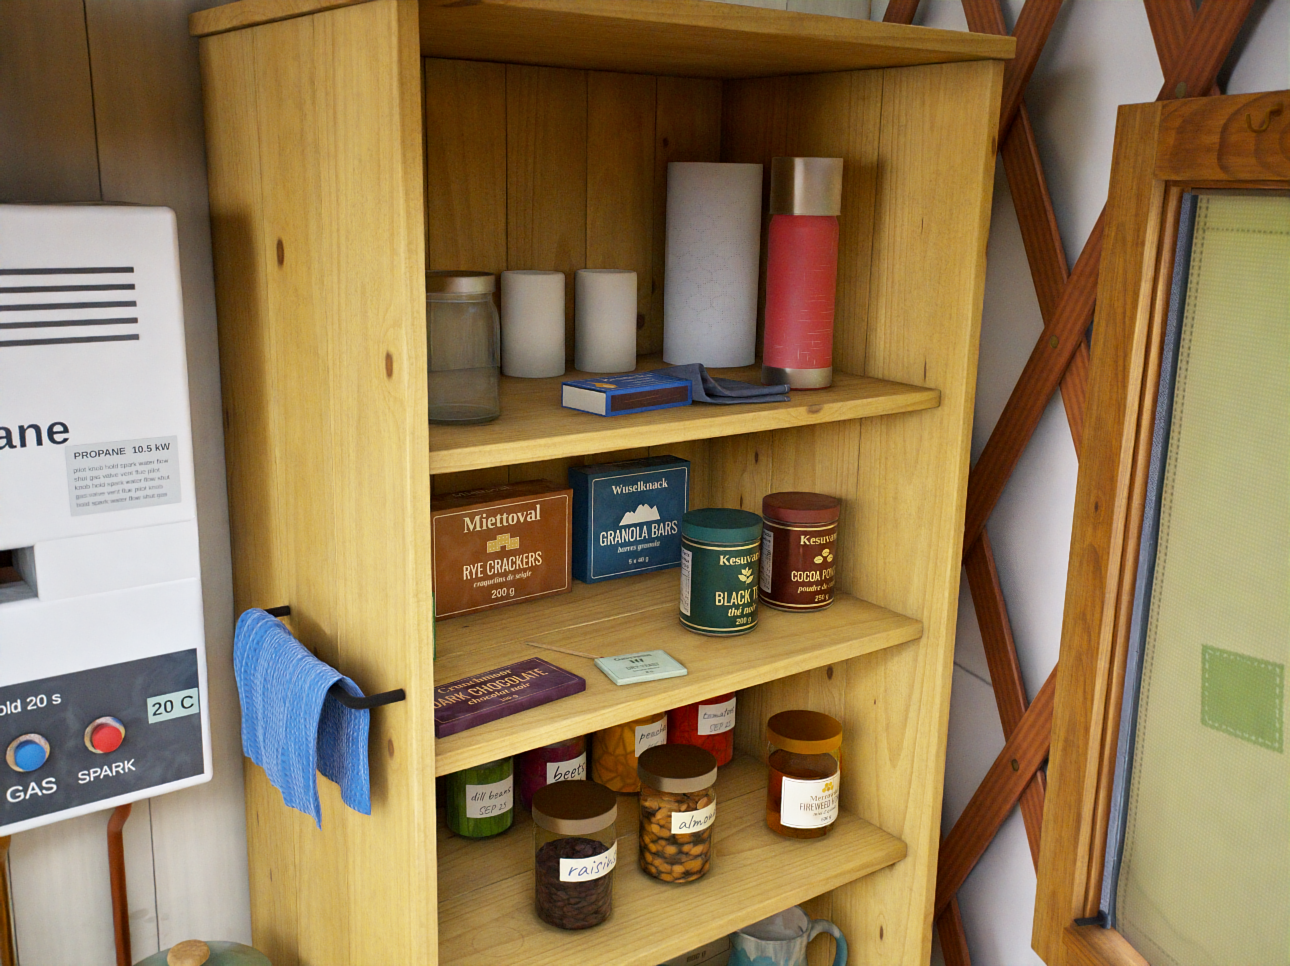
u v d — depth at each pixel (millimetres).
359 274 978
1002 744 1657
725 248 1438
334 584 1099
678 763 1369
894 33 1141
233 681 1355
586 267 1497
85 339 1050
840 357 1457
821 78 1428
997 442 1562
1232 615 1199
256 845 1369
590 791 1303
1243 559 1182
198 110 1217
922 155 1325
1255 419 1159
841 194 1424
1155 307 1281
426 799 1023
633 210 1520
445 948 1253
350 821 1137
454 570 1373
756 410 1202
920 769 1437
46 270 1022
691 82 1533
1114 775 1405
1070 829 1439
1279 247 1124
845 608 1442
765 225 1531
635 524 1529
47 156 1149
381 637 1031
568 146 1449
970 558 1649
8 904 1246
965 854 1688
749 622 1353
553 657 1278
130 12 1166
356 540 1048
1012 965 1669
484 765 1447
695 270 1447
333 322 1029
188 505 1128
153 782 1161
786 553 1411
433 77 1336
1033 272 1494
